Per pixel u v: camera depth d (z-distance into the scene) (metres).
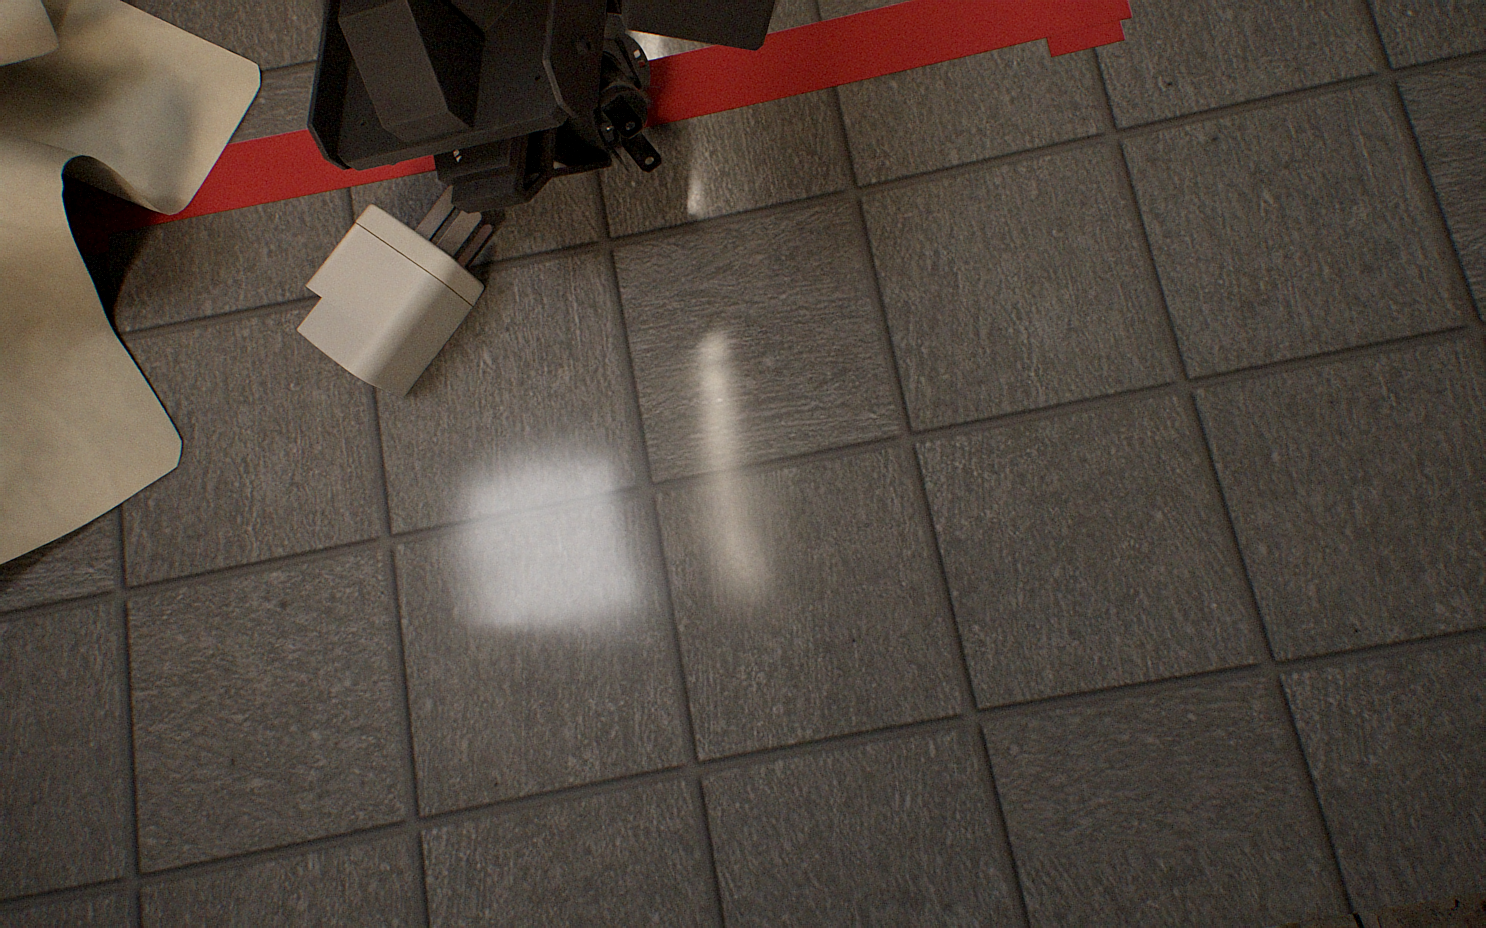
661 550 0.281
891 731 0.266
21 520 0.284
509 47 0.223
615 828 0.267
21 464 0.284
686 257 0.298
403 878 0.269
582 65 0.216
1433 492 0.269
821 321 0.290
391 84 0.218
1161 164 0.292
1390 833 0.253
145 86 0.318
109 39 0.323
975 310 0.288
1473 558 0.265
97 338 0.301
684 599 0.277
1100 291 0.286
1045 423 0.280
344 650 0.282
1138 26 0.301
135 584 0.290
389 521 0.288
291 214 0.310
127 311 0.307
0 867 0.277
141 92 0.318
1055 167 0.294
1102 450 0.277
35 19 0.283
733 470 0.284
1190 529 0.271
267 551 0.289
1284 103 0.293
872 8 0.309
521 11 0.224
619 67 0.286
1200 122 0.294
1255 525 0.270
